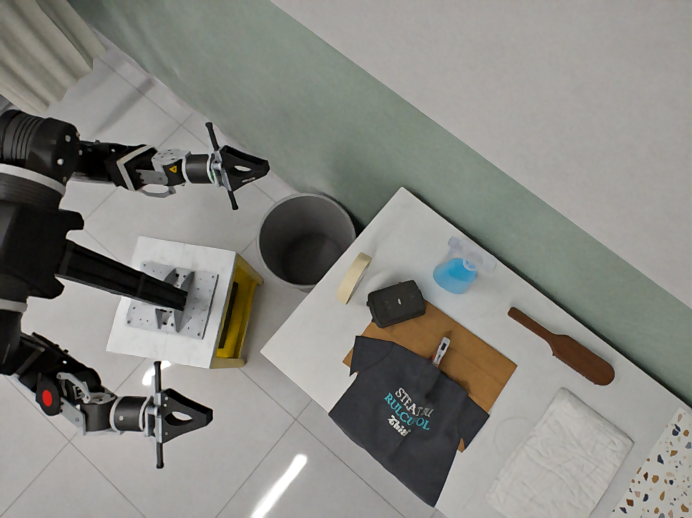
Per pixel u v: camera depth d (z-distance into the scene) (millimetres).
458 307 953
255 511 1662
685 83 418
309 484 1683
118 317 1351
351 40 731
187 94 1821
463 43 568
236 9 922
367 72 774
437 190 955
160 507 1663
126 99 2043
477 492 872
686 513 863
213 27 1080
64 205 1927
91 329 1809
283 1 777
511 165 705
